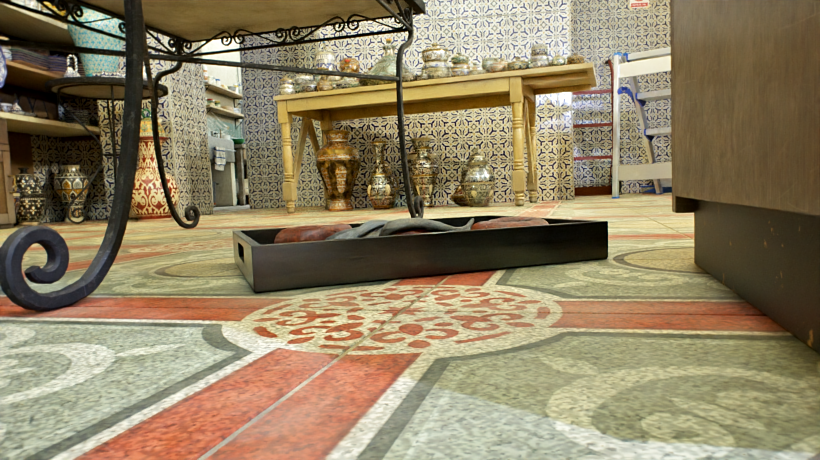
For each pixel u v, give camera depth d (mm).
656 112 4853
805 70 281
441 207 3279
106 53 1252
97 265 623
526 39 3685
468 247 699
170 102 3484
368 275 657
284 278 625
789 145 305
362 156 3849
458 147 3781
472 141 3769
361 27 3781
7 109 3061
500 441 233
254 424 262
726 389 280
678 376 301
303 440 242
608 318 436
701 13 520
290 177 3308
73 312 552
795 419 242
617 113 3457
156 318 506
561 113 3699
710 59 488
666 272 641
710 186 498
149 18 1850
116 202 656
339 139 3363
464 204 3300
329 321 465
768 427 236
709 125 497
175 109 3534
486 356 351
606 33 4844
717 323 407
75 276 830
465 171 3063
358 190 3870
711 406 260
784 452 214
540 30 3672
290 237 830
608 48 4849
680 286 554
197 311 530
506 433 241
